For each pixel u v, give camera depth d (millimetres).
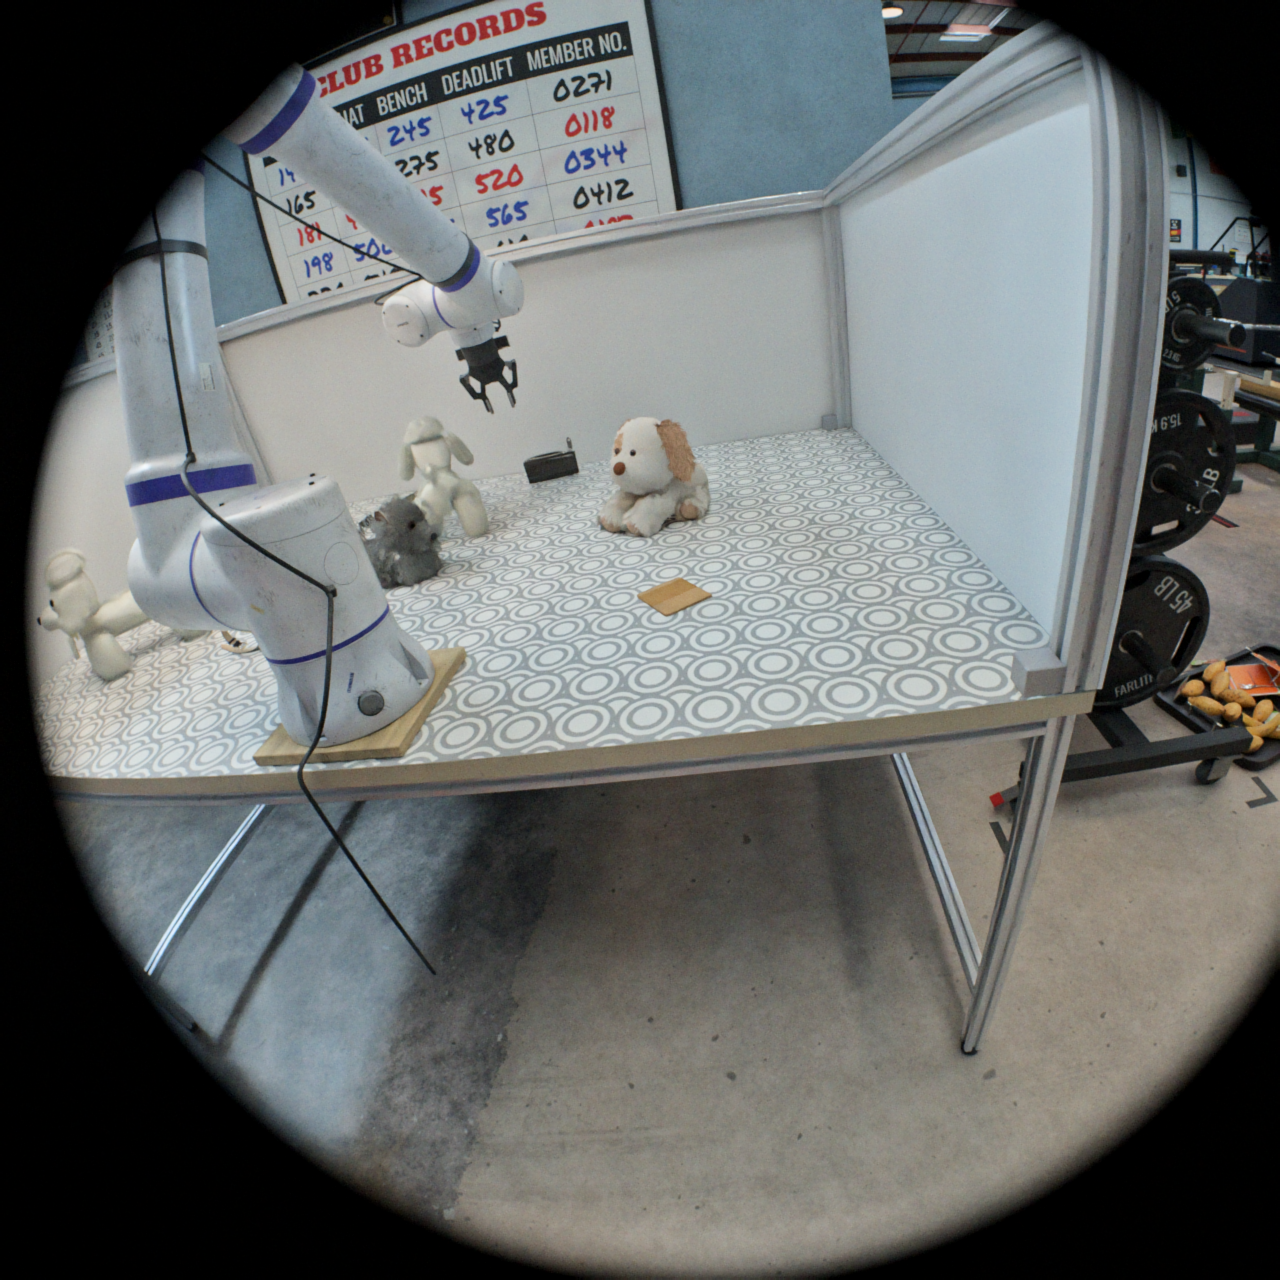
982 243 695
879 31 1280
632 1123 1008
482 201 1491
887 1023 1106
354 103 1352
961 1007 1105
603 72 1340
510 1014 1227
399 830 1769
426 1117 1037
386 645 701
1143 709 1731
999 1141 876
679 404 1705
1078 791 1517
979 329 753
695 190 1486
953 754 1718
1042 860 1361
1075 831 1412
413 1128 1016
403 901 1530
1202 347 1073
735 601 871
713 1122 994
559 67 1332
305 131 610
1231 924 1099
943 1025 1081
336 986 1315
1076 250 504
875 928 1293
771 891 1421
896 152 826
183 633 1075
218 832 1840
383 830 1777
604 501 1409
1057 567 642
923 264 916
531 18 1268
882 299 1185
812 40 1300
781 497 1244
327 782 670
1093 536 504
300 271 1566
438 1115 1041
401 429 1747
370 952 1396
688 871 1508
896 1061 1039
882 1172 874
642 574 1006
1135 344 430
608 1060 1119
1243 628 1972
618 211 1505
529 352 1640
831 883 1414
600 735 647
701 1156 944
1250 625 1979
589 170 1456
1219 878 1204
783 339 1615
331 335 1610
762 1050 1100
